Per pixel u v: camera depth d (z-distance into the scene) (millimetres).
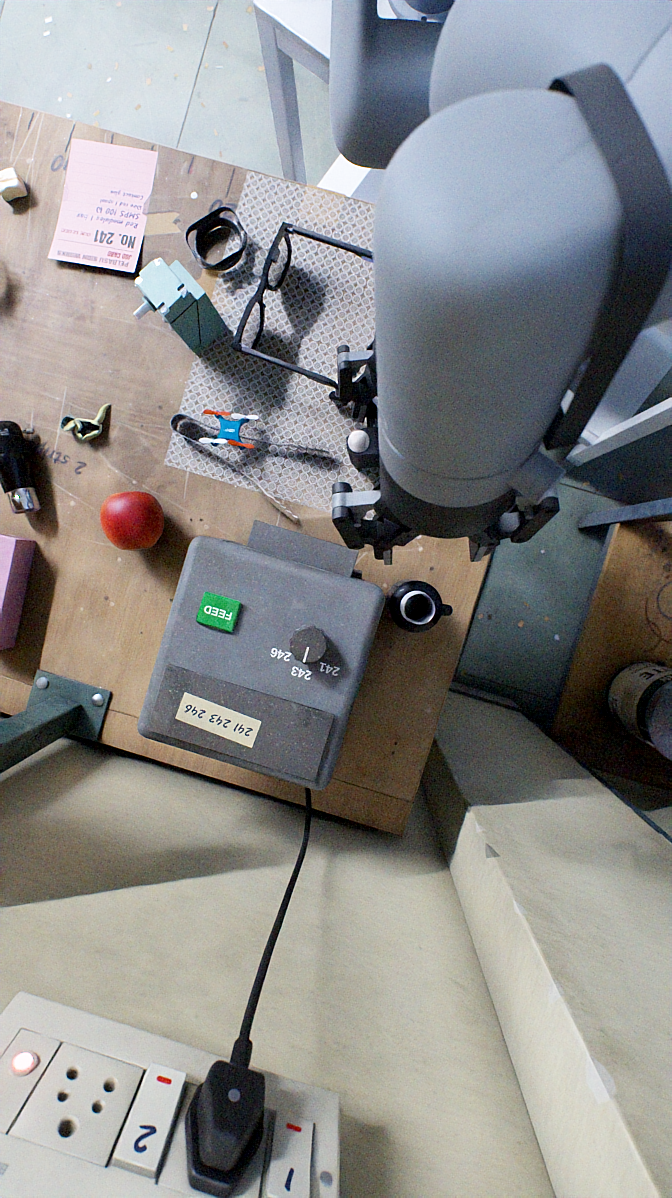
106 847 493
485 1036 406
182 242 636
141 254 638
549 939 414
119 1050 277
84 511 649
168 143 1427
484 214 132
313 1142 262
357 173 1194
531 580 1422
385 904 531
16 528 653
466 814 629
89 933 393
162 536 647
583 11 154
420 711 641
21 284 645
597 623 1204
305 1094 283
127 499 580
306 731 485
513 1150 326
